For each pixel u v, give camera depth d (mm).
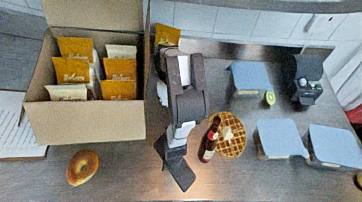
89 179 739
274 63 1130
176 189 760
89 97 705
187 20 948
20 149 757
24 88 868
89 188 726
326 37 1062
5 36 968
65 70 700
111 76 729
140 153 803
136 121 673
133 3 741
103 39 780
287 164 867
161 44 744
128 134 691
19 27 949
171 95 440
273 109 987
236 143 859
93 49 774
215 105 954
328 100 1056
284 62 1071
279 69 1114
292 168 862
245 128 919
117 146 805
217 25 974
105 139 684
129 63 727
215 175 803
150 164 789
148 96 927
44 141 653
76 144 787
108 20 748
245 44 1041
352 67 1225
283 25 995
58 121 631
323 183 852
